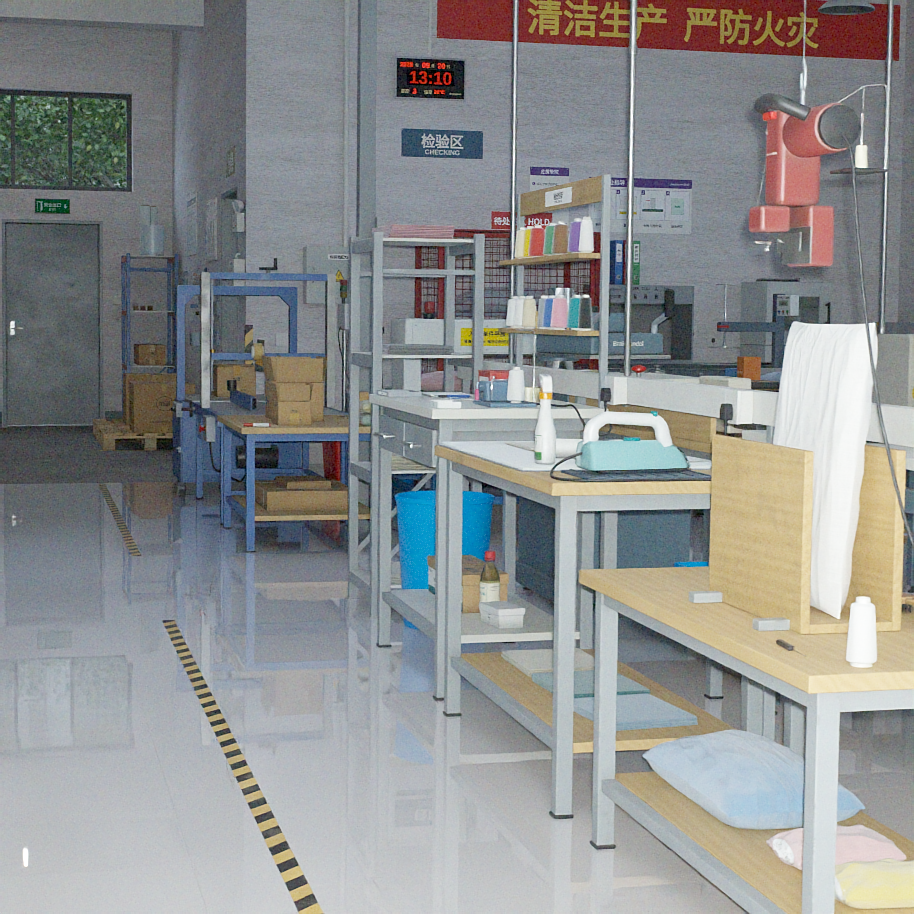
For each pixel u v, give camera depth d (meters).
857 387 3.254
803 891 2.933
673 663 6.134
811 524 3.188
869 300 13.634
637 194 13.122
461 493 5.244
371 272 7.383
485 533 6.731
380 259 6.887
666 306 6.978
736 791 3.559
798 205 3.430
